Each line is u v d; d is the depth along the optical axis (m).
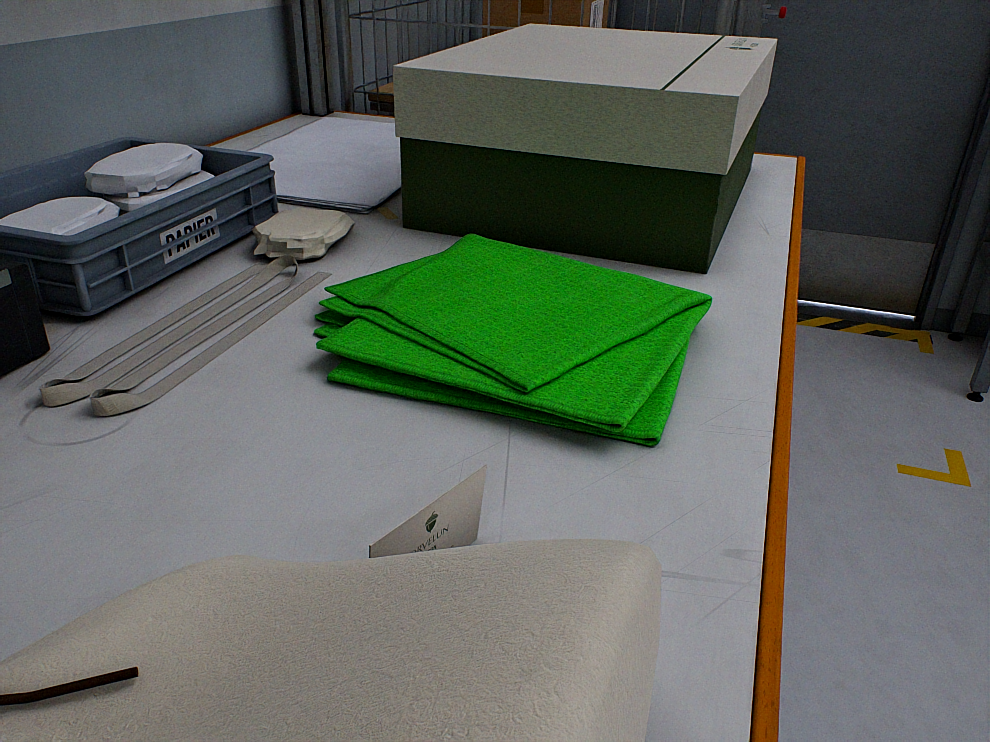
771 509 0.501
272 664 0.314
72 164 0.885
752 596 0.436
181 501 0.494
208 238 0.832
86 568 0.443
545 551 0.307
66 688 0.317
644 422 0.570
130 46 1.073
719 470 0.534
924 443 2.176
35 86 0.950
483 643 0.250
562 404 0.558
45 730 0.311
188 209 0.790
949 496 1.978
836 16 2.533
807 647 1.555
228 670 0.321
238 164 0.917
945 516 1.911
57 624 0.409
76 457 0.531
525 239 0.885
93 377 0.621
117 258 0.720
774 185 1.116
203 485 0.508
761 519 0.492
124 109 1.081
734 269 0.844
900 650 1.557
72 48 0.989
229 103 1.281
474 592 0.290
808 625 1.604
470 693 0.229
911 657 1.543
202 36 1.198
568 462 0.538
